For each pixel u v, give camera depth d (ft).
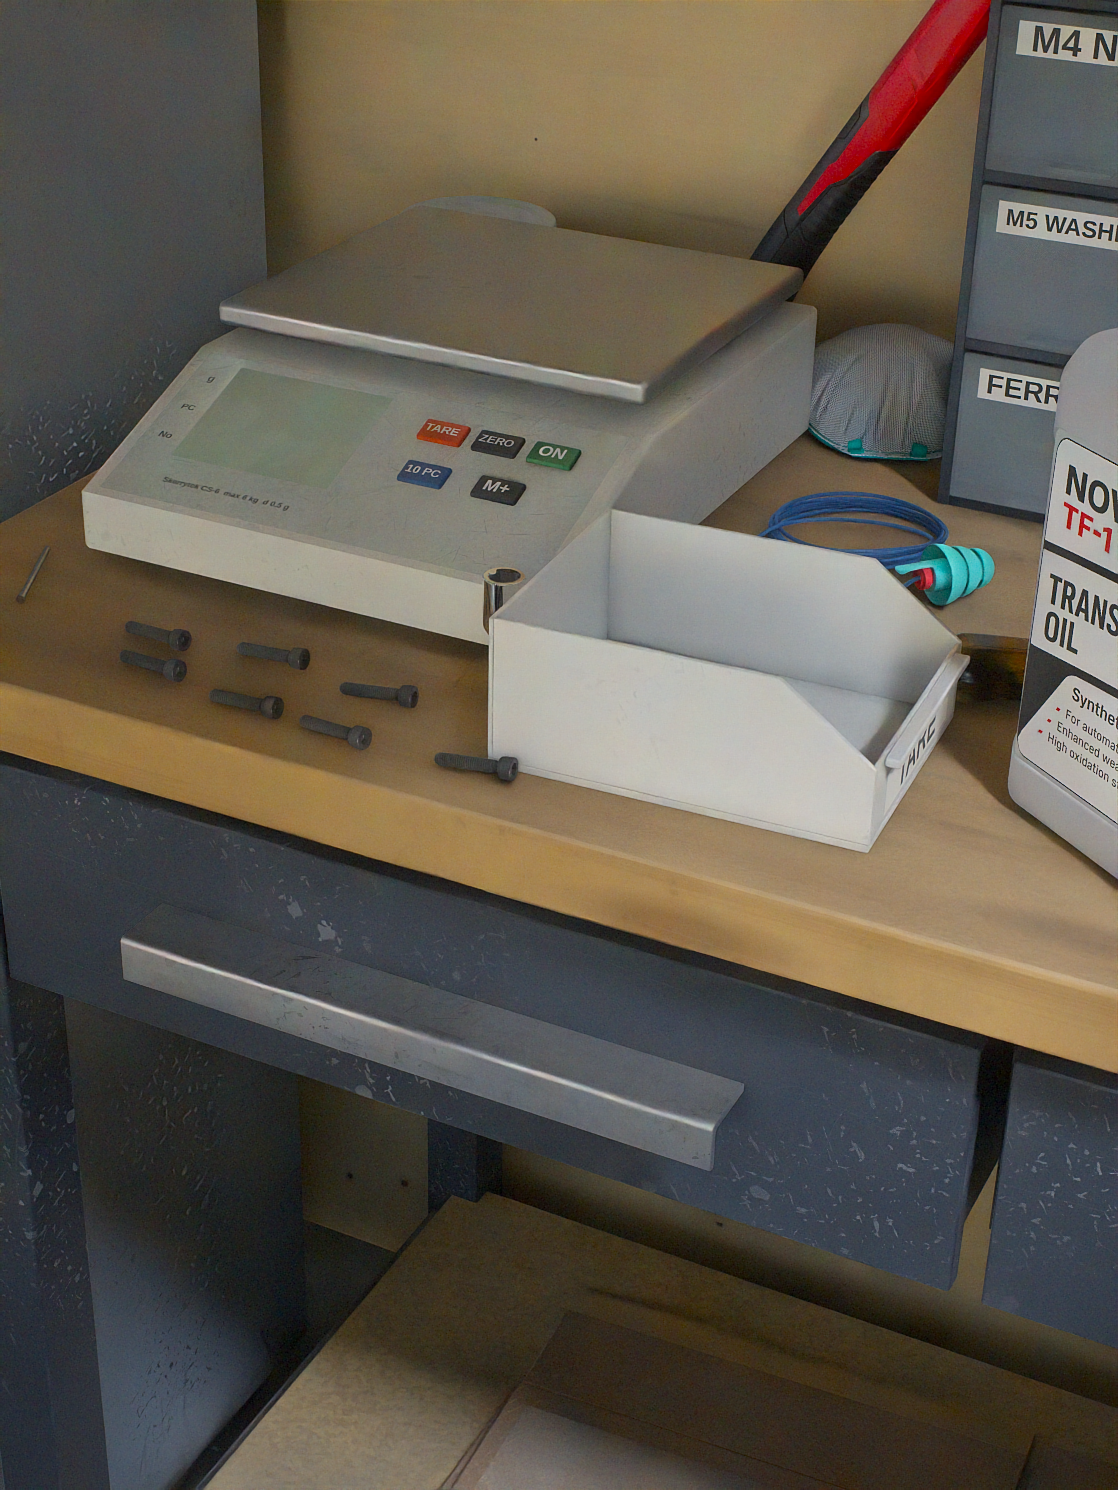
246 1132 5.969
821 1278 6.166
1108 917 3.035
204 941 3.627
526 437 3.776
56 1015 4.173
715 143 4.952
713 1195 3.457
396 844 3.312
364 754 3.370
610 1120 3.333
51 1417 4.493
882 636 3.481
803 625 3.526
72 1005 5.109
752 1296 5.877
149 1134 5.535
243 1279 6.146
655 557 3.578
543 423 3.793
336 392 3.920
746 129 4.908
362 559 3.647
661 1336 5.663
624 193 5.096
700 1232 6.290
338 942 3.582
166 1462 6.000
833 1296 6.174
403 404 3.876
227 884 3.636
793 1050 3.275
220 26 4.752
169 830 3.643
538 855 3.204
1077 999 2.914
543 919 3.391
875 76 4.737
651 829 3.204
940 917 3.027
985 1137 3.416
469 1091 3.434
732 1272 6.299
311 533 3.695
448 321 3.964
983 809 3.269
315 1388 5.571
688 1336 5.665
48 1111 4.223
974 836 3.205
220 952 3.602
